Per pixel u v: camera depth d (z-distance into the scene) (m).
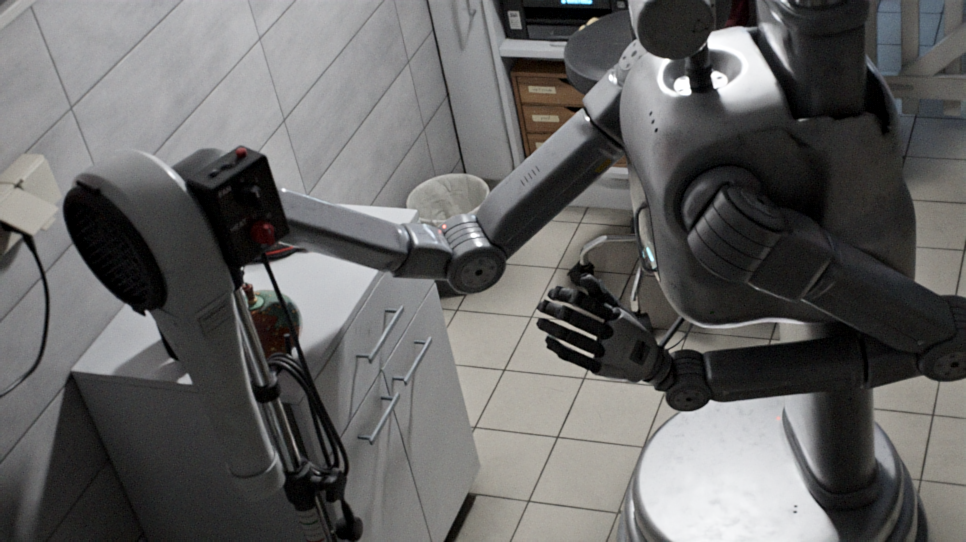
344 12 3.505
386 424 2.859
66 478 2.678
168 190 1.918
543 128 4.085
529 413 3.546
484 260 2.683
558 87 3.986
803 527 2.778
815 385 2.497
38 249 2.555
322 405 2.235
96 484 2.762
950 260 3.791
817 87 2.257
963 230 3.881
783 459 2.923
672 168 2.272
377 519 2.856
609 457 3.395
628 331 2.389
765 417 3.021
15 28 2.457
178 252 1.919
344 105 3.543
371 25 3.639
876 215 2.367
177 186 1.925
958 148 4.175
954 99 4.130
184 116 2.929
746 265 2.202
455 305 3.911
